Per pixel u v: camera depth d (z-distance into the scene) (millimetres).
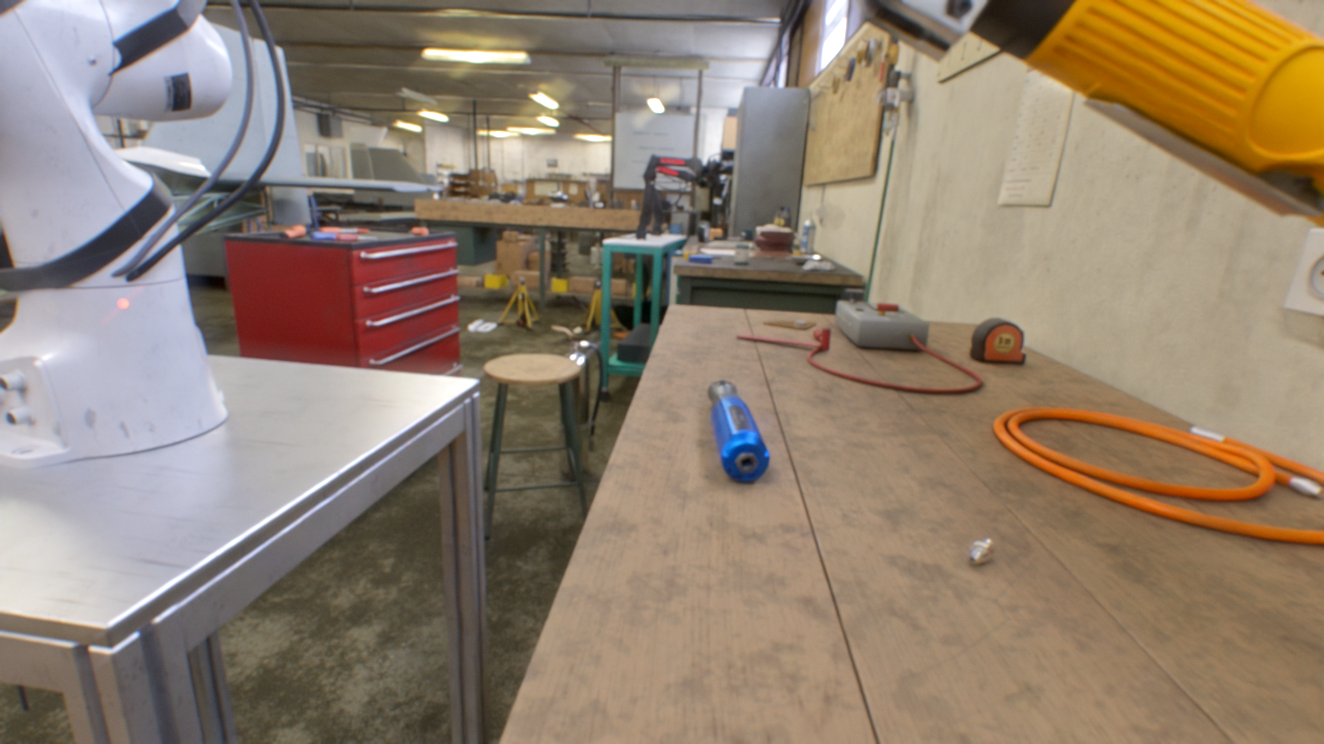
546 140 22316
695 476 546
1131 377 904
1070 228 1082
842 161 2893
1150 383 865
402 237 2418
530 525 2139
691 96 12661
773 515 485
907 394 819
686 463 572
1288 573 440
